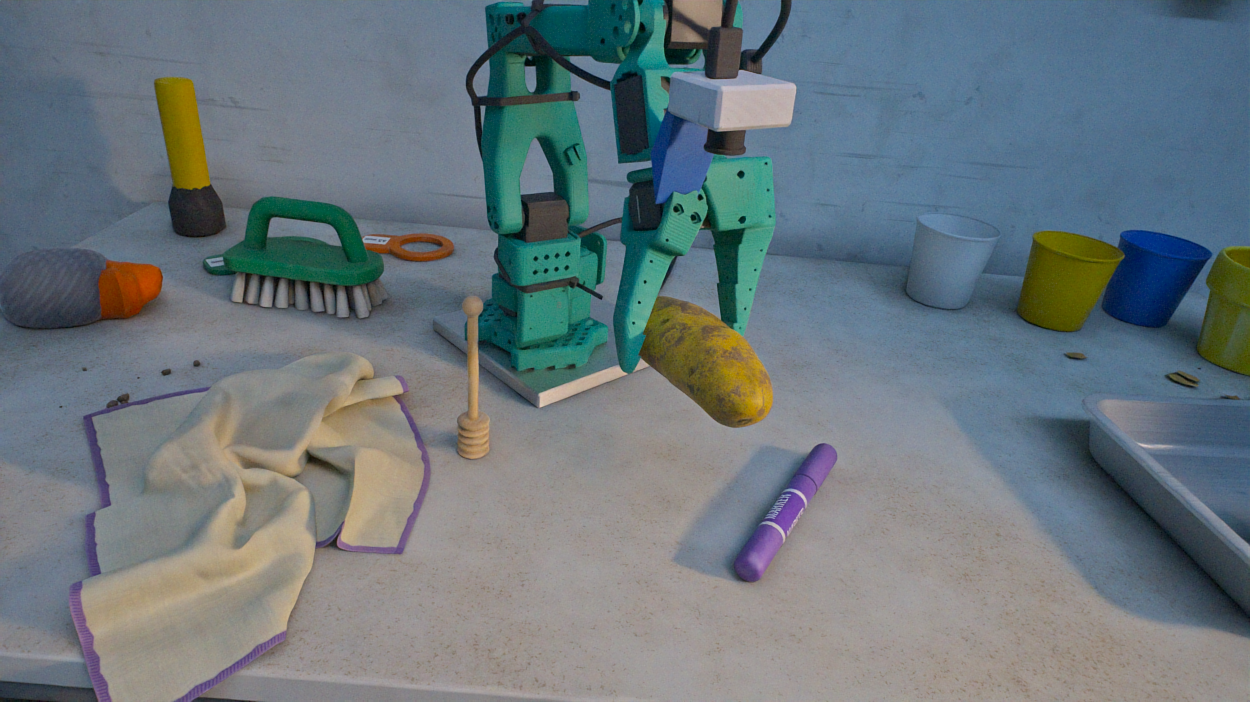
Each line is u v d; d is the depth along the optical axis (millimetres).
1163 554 463
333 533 405
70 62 812
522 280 517
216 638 351
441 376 576
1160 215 860
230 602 369
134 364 555
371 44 796
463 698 344
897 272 854
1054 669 378
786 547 441
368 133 839
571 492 468
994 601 416
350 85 816
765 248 383
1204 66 785
